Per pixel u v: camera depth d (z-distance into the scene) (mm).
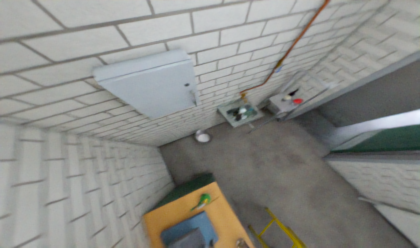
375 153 1334
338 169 1709
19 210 397
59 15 287
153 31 395
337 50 1052
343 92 1169
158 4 338
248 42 603
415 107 1291
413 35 731
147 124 1021
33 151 516
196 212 846
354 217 1493
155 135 1364
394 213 1293
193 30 443
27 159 485
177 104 710
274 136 2017
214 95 1005
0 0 240
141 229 776
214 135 2022
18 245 360
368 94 1574
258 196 1598
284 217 1491
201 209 854
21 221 388
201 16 409
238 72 822
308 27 628
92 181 670
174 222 818
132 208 807
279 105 1419
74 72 417
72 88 468
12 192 405
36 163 502
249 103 1325
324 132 2056
